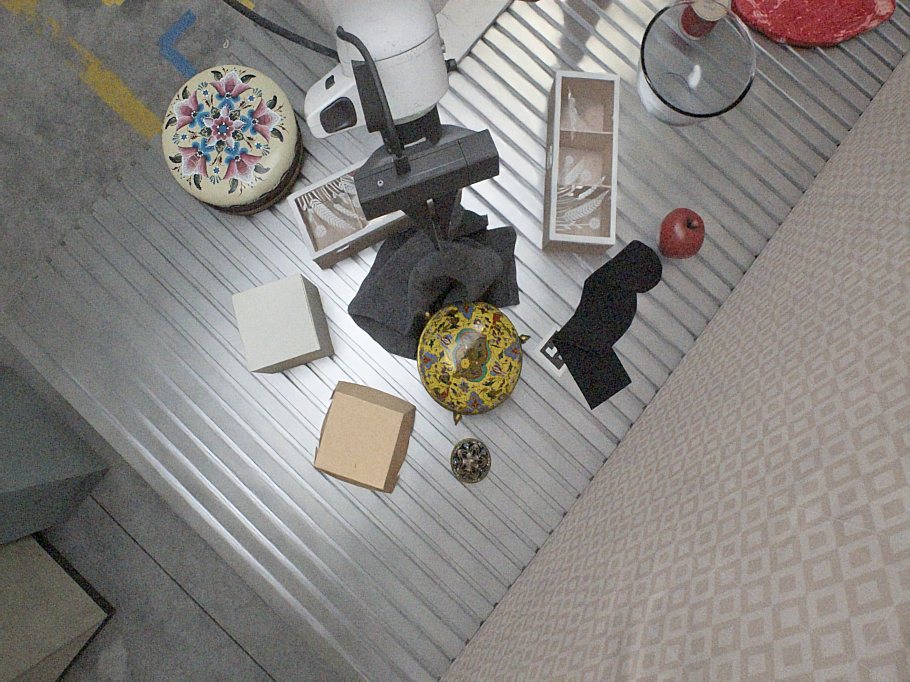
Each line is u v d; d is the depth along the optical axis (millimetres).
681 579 415
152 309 755
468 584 723
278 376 747
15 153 1619
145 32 1659
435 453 750
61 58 1649
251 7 1668
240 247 765
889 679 234
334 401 690
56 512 1423
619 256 753
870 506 308
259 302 664
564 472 737
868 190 595
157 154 790
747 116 795
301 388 758
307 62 792
